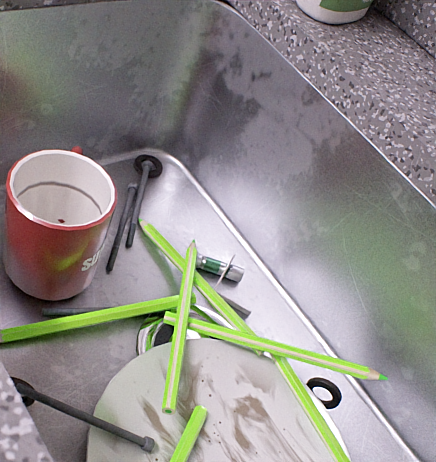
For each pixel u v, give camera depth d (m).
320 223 0.472
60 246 0.399
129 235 0.514
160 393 0.425
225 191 0.554
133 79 0.512
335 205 0.455
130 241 0.510
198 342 0.449
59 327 0.436
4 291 0.455
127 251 0.510
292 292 0.520
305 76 0.444
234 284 0.519
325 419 0.437
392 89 0.414
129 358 0.448
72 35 0.442
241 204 0.542
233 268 0.512
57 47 0.443
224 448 0.418
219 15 0.487
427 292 0.411
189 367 0.441
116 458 0.385
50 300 0.457
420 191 0.394
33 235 0.394
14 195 0.391
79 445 0.398
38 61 0.443
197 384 0.439
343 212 0.451
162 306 0.463
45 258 0.409
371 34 0.459
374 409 0.476
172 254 0.502
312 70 0.436
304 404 0.429
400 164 0.400
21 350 0.429
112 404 0.403
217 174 0.557
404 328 0.435
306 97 0.448
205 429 0.423
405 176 0.400
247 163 0.520
